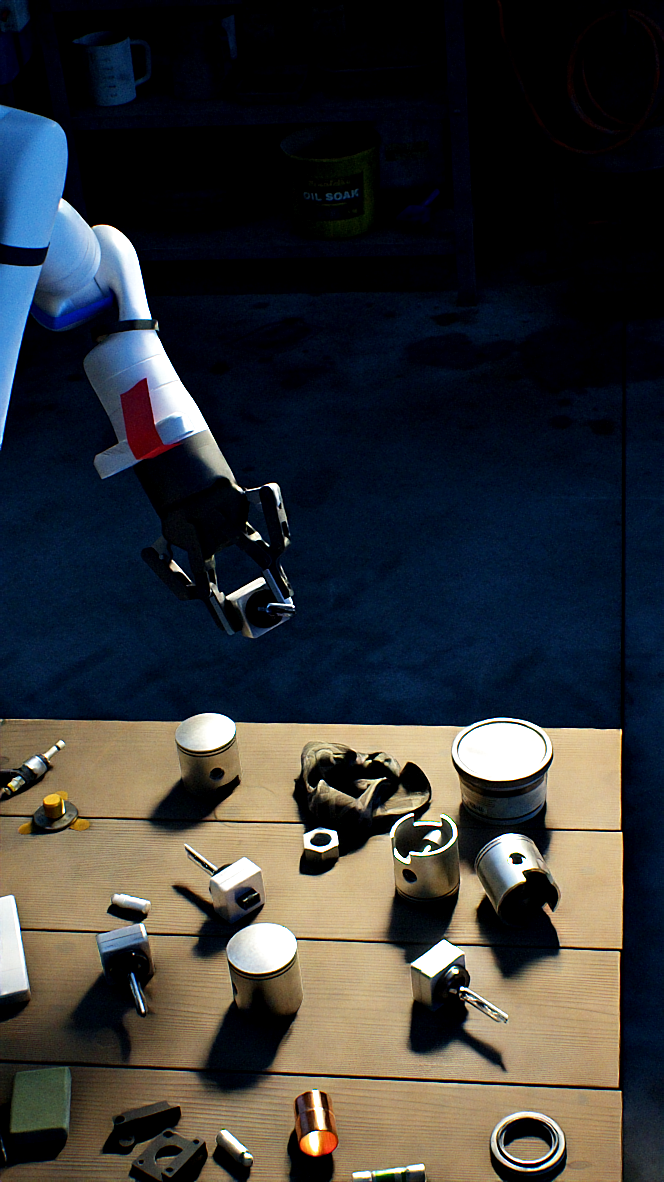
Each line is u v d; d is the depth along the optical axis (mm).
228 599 1622
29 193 1258
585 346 4199
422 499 3702
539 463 3783
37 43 4394
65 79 4651
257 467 3861
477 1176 1371
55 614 3464
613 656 3217
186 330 4433
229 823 1723
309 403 4077
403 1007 1516
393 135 4534
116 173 4976
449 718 3109
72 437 4034
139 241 4492
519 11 4591
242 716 3159
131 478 3865
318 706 3165
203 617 3417
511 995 1518
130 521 3721
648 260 4555
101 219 4627
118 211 4662
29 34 4335
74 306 1582
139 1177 1395
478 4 4547
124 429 1585
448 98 4184
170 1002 1541
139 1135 1428
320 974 1554
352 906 1619
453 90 4127
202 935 1605
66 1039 1516
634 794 2912
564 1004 1505
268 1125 1426
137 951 1545
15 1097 1449
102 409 4131
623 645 3261
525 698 3138
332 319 4420
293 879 1653
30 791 1785
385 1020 1506
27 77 4851
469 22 4576
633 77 4136
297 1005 1521
